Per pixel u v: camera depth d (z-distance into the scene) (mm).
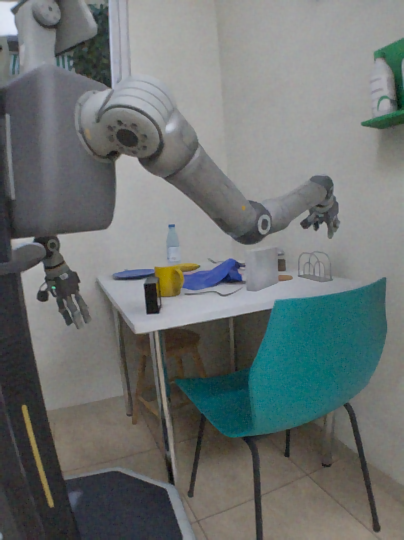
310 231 1294
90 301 1646
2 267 467
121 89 480
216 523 996
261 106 1465
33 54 551
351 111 1014
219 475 1226
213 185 606
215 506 1071
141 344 1457
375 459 1084
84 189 538
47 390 1607
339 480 1130
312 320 649
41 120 463
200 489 1157
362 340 741
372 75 829
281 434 1454
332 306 655
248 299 953
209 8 1685
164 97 496
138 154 532
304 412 722
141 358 1531
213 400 929
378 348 806
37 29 550
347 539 875
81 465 1305
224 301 950
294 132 1290
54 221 507
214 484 1179
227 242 1905
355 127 1012
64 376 1634
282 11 1214
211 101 1764
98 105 492
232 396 961
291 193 818
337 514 977
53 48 590
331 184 885
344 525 929
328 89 1085
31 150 480
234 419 832
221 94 1781
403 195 896
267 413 688
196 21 1668
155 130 486
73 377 1653
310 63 1138
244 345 1922
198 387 1001
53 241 849
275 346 644
